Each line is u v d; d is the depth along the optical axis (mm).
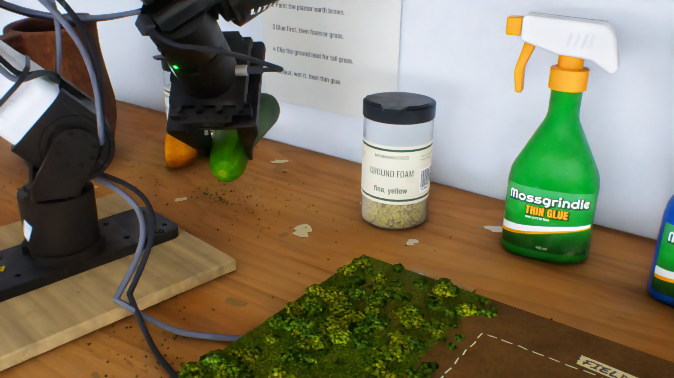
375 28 799
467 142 777
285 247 652
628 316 547
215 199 759
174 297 566
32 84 512
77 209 563
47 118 523
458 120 775
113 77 1144
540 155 602
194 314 542
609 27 554
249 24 922
